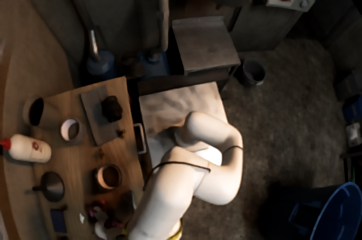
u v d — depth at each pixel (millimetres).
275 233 1109
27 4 610
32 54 725
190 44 1201
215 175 364
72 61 1294
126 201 618
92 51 1014
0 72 475
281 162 1538
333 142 1590
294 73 1750
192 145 722
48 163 642
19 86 615
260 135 1589
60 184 610
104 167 628
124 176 627
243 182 1497
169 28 1268
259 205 1451
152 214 294
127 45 1352
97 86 717
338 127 1632
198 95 851
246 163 1533
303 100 1682
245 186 1489
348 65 1567
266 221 1292
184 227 1405
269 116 1630
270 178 1505
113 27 1117
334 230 886
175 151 380
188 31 1226
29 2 625
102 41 1222
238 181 376
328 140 1594
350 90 1440
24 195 521
